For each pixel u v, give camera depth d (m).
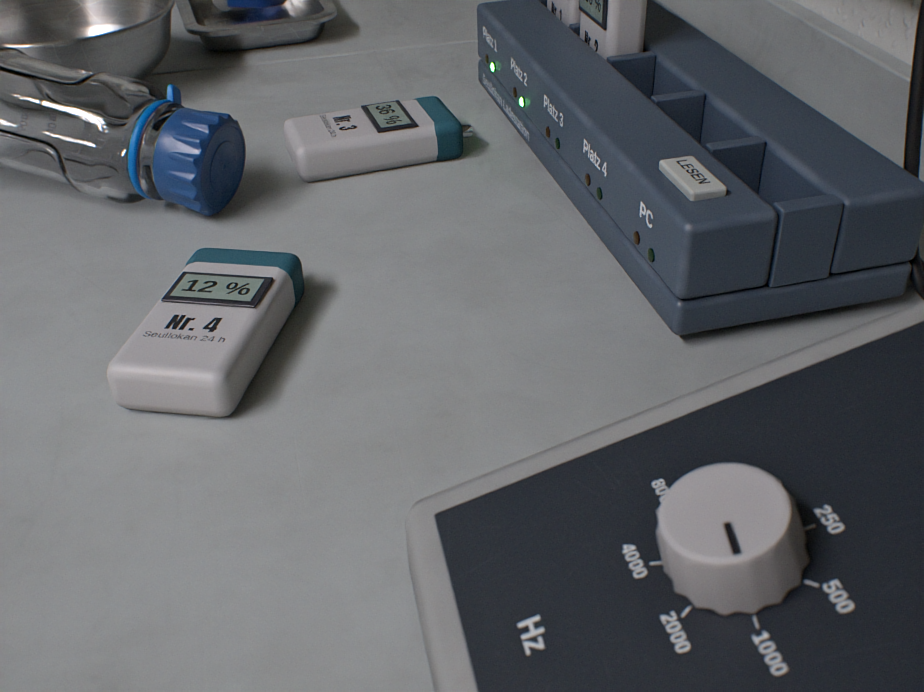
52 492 0.365
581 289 0.468
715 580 0.230
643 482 0.277
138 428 0.394
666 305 0.422
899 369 0.278
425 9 0.840
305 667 0.298
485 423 0.389
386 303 0.463
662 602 0.246
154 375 0.386
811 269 0.418
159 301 0.428
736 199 0.408
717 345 0.427
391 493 0.358
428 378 0.414
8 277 0.494
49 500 0.361
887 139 0.562
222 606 0.318
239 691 0.292
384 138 0.569
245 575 0.329
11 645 0.309
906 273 0.433
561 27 0.598
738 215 0.397
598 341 0.432
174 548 0.340
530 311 0.454
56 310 0.467
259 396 0.408
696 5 0.766
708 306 0.415
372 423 0.391
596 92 0.510
